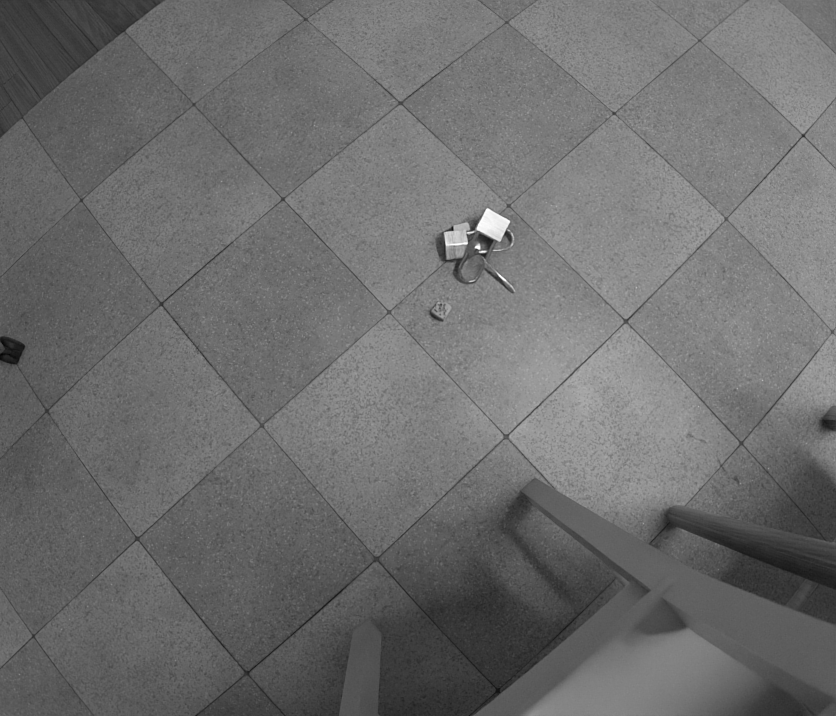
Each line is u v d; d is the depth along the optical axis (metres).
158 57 0.978
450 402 0.847
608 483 0.819
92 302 0.891
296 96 0.951
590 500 0.815
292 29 0.980
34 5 1.025
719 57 0.953
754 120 0.927
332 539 0.814
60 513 0.828
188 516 0.824
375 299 0.880
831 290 0.865
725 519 0.654
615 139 0.922
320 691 0.773
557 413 0.840
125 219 0.917
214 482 0.833
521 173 0.914
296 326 0.875
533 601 0.791
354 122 0.939
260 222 0.909
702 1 0.979
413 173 0.918
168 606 0.799
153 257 0.903
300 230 0.904
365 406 0.849
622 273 0.878
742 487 0.812
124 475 0.838
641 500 0.813
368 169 0.921
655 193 0.903
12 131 0.962
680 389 0.842
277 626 0.792
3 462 0.845
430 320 0.872
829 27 0.971
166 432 0.849
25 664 0.782
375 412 0.847
